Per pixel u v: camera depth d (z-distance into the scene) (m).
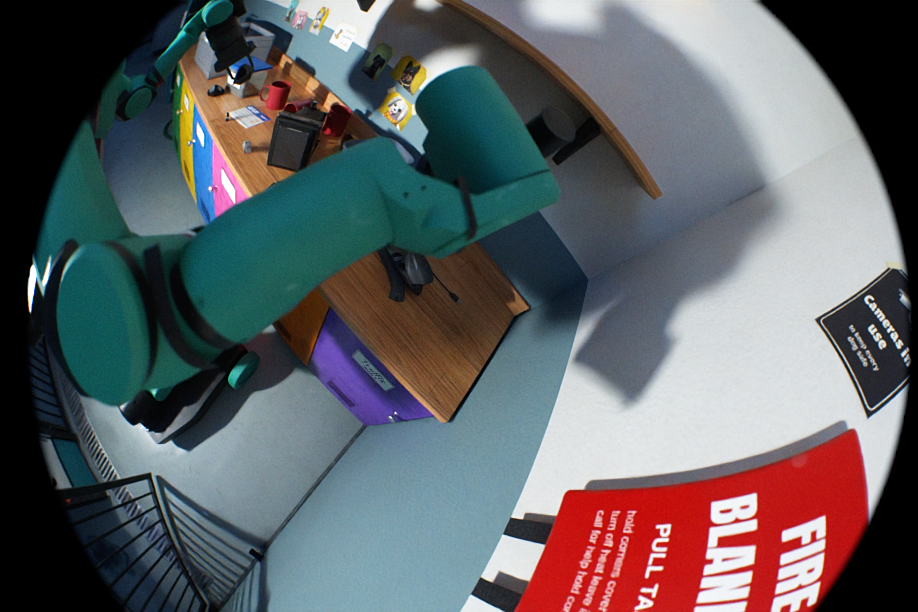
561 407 0.399
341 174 0.102
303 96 0.640
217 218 0.083
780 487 0.069
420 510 0.411
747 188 0.336
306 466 1.033
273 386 1.065
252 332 0.111
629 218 0.573
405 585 0.265
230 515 0.685
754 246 0.264
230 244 0.082
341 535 0.488
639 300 0.457
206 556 0.489
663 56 0.254
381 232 0.129
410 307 0.669
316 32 0.458
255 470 0.863
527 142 0.140
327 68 0.584
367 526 0.463
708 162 0.369
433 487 0.450
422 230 0.130
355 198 0.108
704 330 0.274
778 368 0.145
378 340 0.581
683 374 0.260
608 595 0.109
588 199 0.599
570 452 0.310
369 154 0.107
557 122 0.149
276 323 0.997
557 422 0.377
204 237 0.078
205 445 0.737
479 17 0.249
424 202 0.120
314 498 0.854
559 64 0.395
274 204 0.092
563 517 0.200
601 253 0.672
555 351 0.558
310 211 0.099
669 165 0.434
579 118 0.474
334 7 0.364
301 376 1.177
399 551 0.341
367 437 1.061
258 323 0.110
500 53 0.425
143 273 0.052
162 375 0.073
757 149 0.257
